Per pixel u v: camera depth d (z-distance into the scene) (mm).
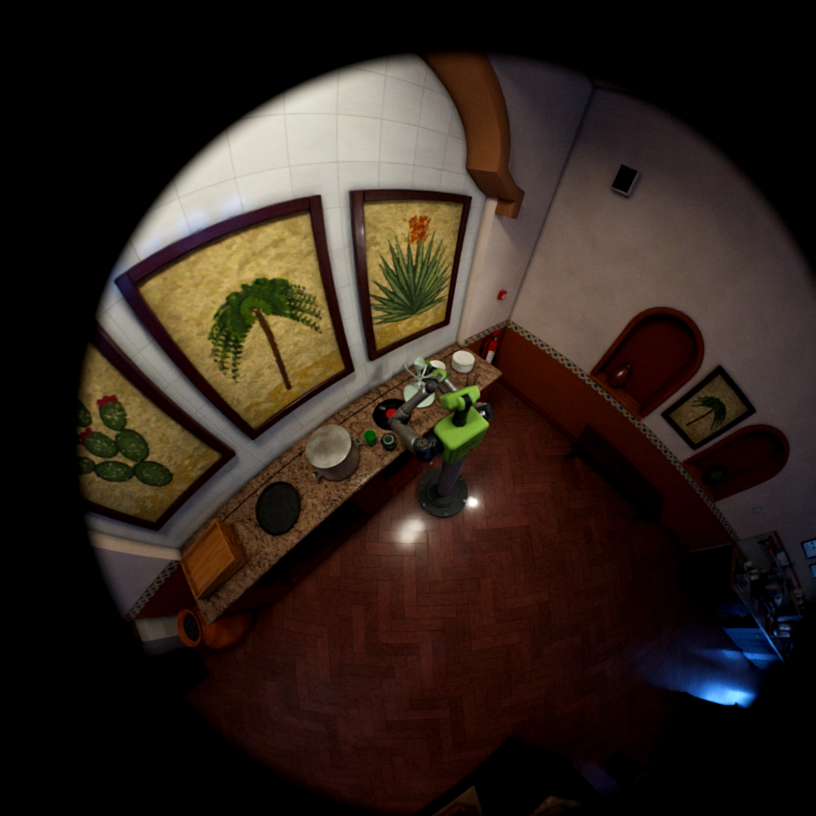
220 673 708
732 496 1464
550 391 2732
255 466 1104
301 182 376
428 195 745
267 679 898
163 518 543
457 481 2329
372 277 958
